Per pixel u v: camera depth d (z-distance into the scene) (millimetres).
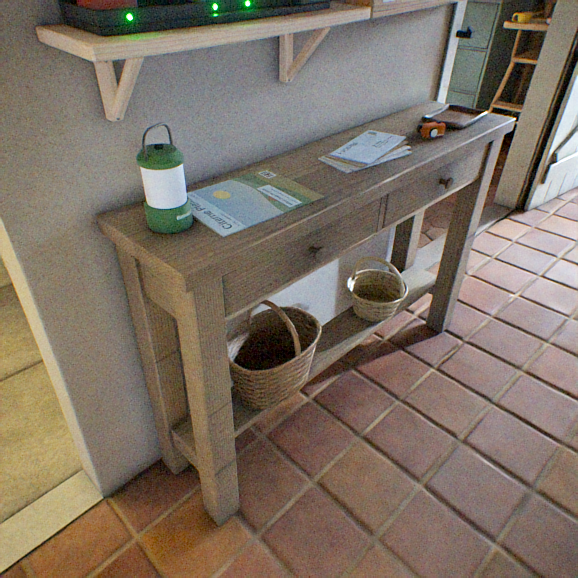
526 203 2726
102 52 697
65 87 848
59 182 905
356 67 1344
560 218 2686
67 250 971
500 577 1209
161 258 847
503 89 3655
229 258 862
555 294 2127
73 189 928
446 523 1306
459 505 1346
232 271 911
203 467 1190
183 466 1410
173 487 1377
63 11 779
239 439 1503
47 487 1386
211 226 934
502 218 2701
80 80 860
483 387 1688
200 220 954
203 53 1001
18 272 960
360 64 1350
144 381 1277
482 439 1517
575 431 1559
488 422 1570
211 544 1255
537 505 1355
